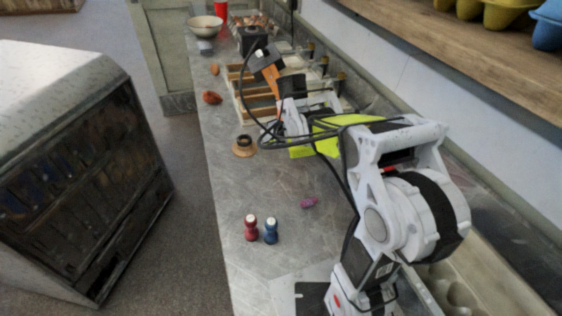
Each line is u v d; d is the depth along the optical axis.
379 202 0.224
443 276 0.529
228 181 0.700
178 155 2.022
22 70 0.953
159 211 1.593
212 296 1.305
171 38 1.970
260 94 0.944
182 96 2.299
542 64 0.291
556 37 0.299
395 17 0.419
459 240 0.207
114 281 1.292
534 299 0.481
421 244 0.205
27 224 0.835
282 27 1.609
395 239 0.216
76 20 4.134
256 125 0.884
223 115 0.918
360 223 0.283
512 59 0.298
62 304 1.255
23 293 1.283
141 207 1.427
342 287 0.346
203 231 1.562
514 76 0.278
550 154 0.415
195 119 2.366
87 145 1.016
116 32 3.829
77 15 4.309
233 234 0.588
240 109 0.878
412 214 0.204
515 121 0.454
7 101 0.808
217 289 1.330
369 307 0.337
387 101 0.841
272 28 1.479
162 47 1.990
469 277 0.536
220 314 1.250
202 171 1.911
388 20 0.434
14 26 3.847
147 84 2.782
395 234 0.214
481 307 0.466
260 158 0.769
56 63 1.003
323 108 0.398
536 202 0.446
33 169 0.832
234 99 0.975
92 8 4.611
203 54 1.282
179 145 2.105
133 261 1.417
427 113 0.627
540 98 0.261
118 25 4.043
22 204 0.810
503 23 0.354
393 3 0.462
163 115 2.391
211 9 1.932
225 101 0.984
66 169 0.941
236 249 0.563
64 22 4.048
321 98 0.416
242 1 1.953
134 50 3.396
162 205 1.613
